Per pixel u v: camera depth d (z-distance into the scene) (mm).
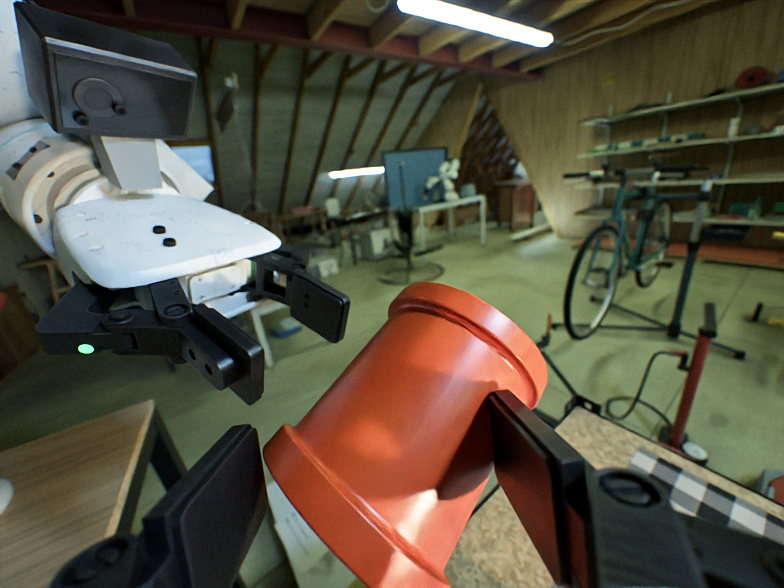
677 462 339
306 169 5762
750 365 1585
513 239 4624
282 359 2247
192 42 3060
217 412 1768
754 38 2639
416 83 4967
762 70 2411
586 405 1393
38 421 1875
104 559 53
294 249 219
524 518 78
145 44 160
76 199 173
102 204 175
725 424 1277
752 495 296
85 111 147
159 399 1954
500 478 94
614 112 3642
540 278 3148
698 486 311
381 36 2520
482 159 8057
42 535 344
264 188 5721
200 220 184
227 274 175
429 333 107
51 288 4294
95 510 368
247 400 126
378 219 8796
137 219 167
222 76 3505
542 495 65
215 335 122
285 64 3707
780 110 2641
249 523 85
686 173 3003
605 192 3968
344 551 69
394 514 77
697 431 1265
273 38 2224
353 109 4889
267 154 4959
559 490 61
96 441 483
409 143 6480
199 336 123
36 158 181
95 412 1899
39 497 394
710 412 1345
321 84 4196
